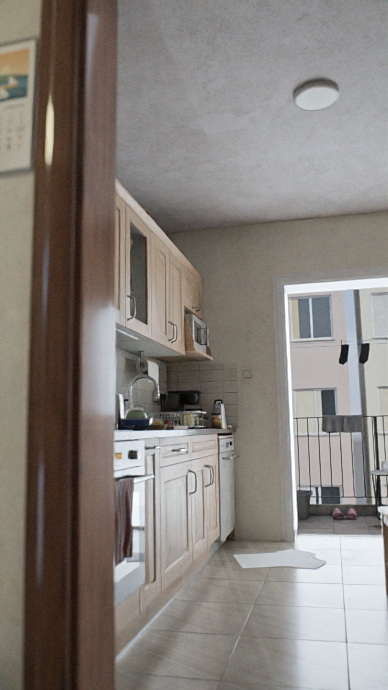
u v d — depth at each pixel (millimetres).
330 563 3653
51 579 917
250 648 2266
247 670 2056
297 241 4745
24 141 1062
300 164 3748
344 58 2652
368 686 1897
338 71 2752
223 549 4157
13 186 1064
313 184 4065
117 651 2188
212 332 4809
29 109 1071
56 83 1058
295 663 2107
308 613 2678
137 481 2092
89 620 946
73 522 936
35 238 1025
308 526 5035
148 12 2333
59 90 1054
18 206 1054
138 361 3909
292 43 2543
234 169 3808
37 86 1085
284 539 4409
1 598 948
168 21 2389
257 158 3656
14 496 969
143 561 2282
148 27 2424
